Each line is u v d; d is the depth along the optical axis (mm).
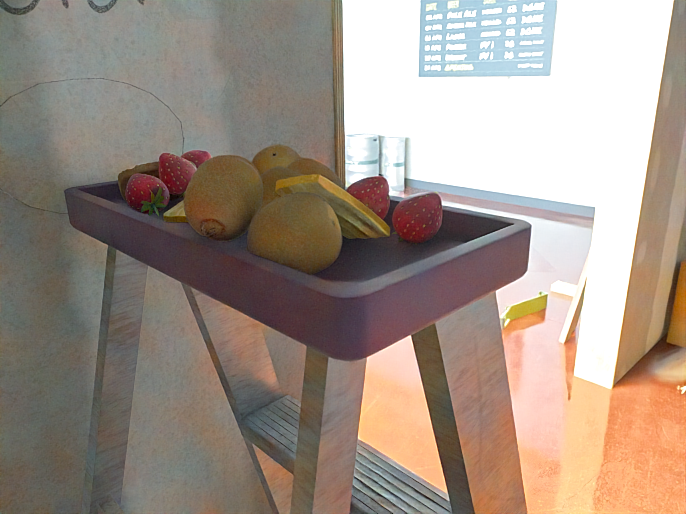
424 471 1884
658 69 1935
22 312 646
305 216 321
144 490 818
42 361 674
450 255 321
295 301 292
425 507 580
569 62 4815
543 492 1780
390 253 393
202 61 734
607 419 2139
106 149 672
